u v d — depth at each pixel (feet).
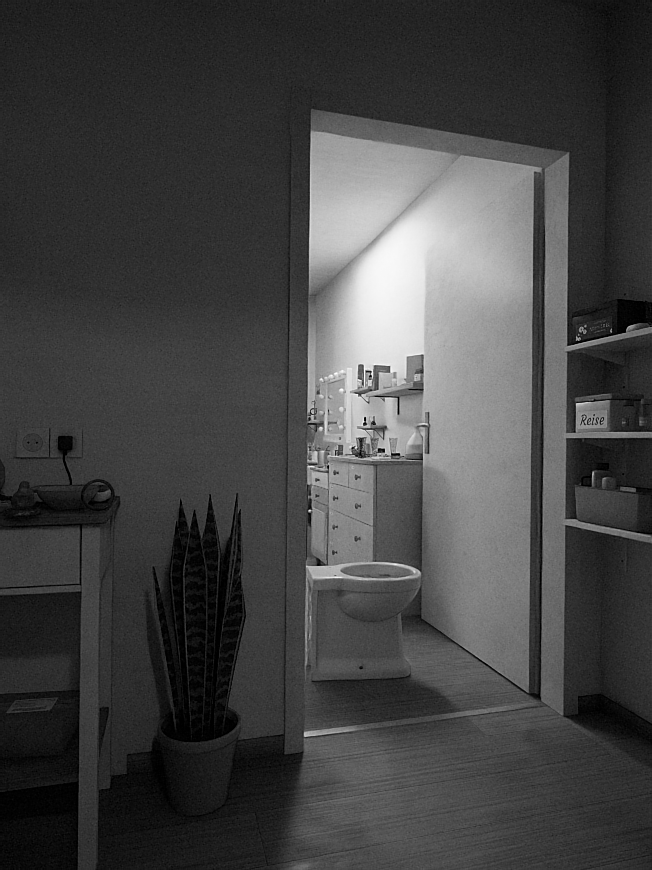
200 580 4.746
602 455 6.835
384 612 7.474
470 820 4.789
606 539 6.765
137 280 5.428
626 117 6.540
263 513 5.749
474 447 8.495
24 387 5.170
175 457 5.521
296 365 5.785
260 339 5.740
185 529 5.268
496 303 7.967
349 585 7.426
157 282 5.476
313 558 15.395
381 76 6.084
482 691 7.275
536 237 7.192
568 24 6.705
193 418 5.566
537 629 7.152
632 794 5.168
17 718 4.370
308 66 5.871
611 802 5.049
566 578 6.640
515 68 6.517
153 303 5.467
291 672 5.773
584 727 6.380
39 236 5.202
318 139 9.766
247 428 5.706
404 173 10.969
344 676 7.570
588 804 5.018
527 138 6.499
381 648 7.739
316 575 7.582
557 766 5.603
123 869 4.202
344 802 5.009
